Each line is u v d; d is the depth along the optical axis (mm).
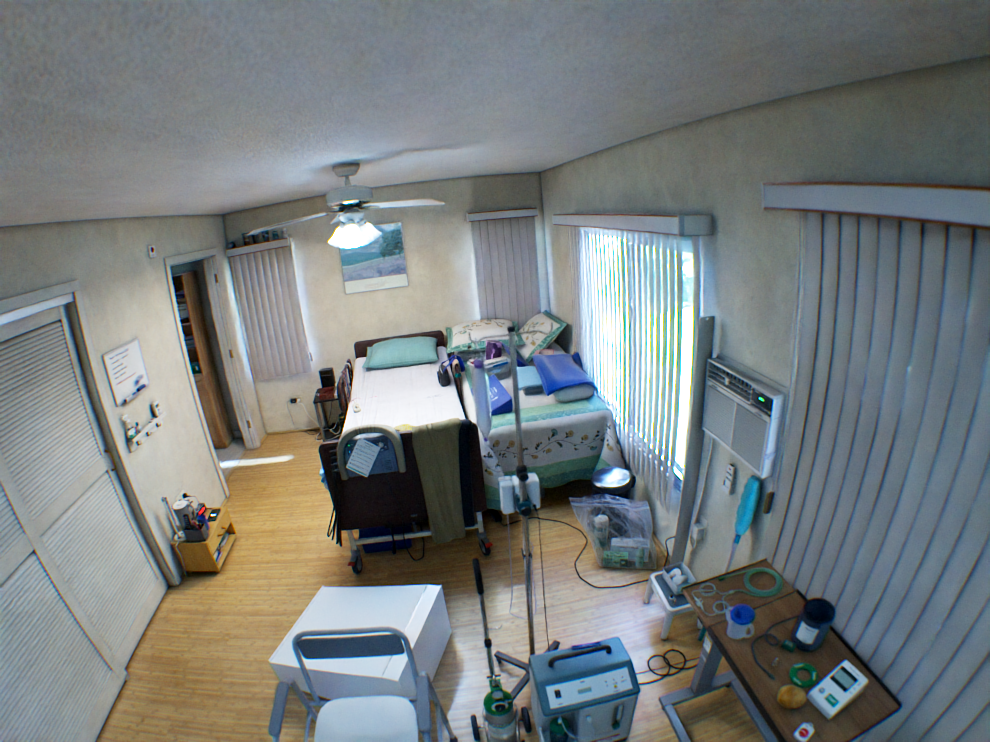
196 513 2871
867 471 1075
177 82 738
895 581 922
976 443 695
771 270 1530
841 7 534
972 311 692
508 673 1992
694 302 2031
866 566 1046
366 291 4648
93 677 1514
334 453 2513
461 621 2360
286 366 4677
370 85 1099
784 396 1533
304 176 2730
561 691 1382
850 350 1131
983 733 534
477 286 4706
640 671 1890
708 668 1557
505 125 1912
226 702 1750
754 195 1540
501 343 3984
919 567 847
